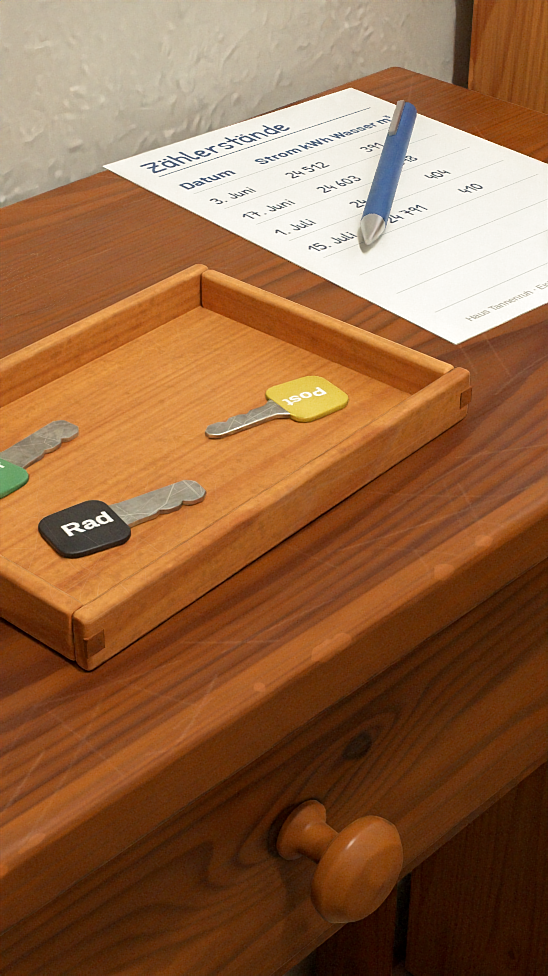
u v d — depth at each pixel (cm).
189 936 46.9
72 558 45.2
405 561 45.9
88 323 53.9
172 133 74.5
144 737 39.8
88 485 48.3
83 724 40.1
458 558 46.1
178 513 47.1
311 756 47.8
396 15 82.6
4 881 36.6
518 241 63.3
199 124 75.5
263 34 76.2
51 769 38.8
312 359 54.7
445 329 57.3
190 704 40.8
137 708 40.6
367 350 53.2
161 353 55.0
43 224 64.6
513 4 81.6
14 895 37.1
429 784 54.2
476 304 58.9
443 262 61.8
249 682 41.5
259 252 62.5
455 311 58.4
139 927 44.8
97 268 61.3
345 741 48.9
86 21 68.3
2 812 37.6
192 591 43.9
